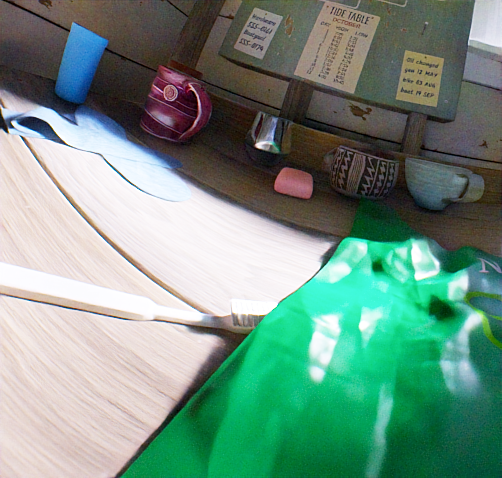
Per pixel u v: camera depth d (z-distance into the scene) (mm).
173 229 88
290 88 519
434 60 587
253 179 267
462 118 666
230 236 121
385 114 632
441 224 313
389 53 573
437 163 487
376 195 346
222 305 57
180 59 480
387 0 611
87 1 177
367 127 613
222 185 201
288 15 553
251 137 352
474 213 406
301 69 523
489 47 686
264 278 95
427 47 595
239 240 122
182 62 490
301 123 563
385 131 619
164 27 426
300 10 562
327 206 274
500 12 838
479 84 710
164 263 57
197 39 537
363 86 540
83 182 51
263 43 520
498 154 654
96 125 108
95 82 222
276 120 375
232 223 140
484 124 672
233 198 187
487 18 761
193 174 186
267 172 325
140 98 368
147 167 130
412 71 570
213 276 73
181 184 147
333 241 182
